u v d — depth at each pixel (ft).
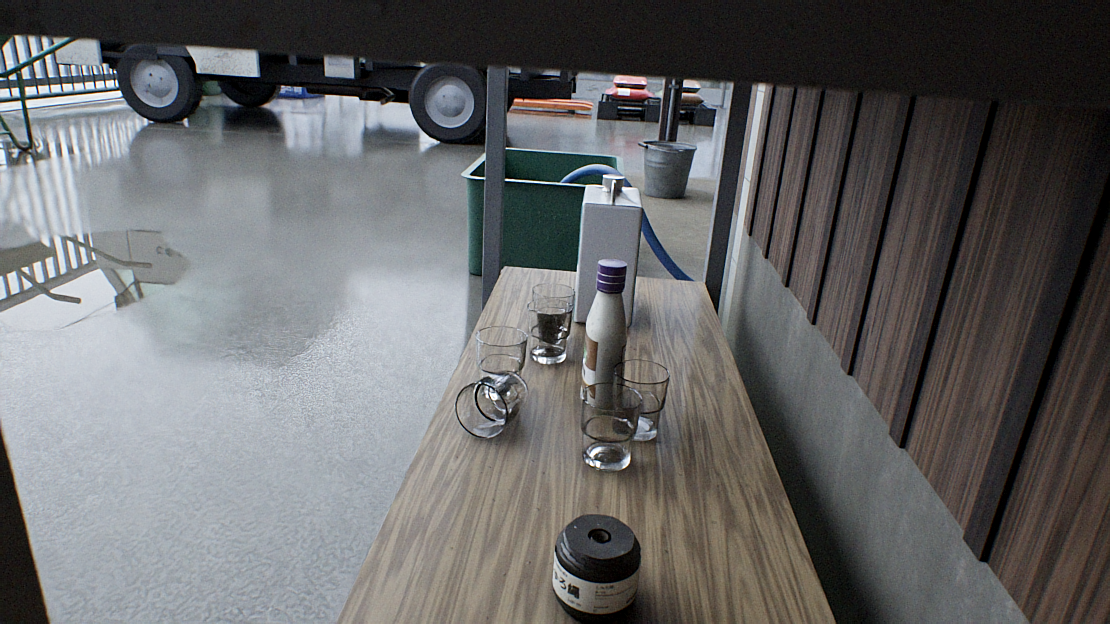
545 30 0.676
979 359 2.092
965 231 2.231
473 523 2.579
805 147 4.062
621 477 2.907
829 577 3.132
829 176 3.595
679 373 3.861
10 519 0.902
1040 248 1.849
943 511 2.223
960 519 2.122
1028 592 1.783
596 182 8.642
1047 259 1.817
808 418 3.609
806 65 0.669
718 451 3.138
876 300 2.878
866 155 3.117
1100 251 1.630
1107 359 1.580
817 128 3.853
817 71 0.670
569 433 3.206
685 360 4.025
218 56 14.944
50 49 11.260
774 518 2.712
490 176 5.219
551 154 8.575
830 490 3.216
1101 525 1.557
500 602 2.228
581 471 2.930
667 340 4.281
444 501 2.689
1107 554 1.532
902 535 2.484
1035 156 1.903
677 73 0.680
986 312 2.075
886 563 2.590
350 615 2.143
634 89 22.802
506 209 6.880
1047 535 1.730
